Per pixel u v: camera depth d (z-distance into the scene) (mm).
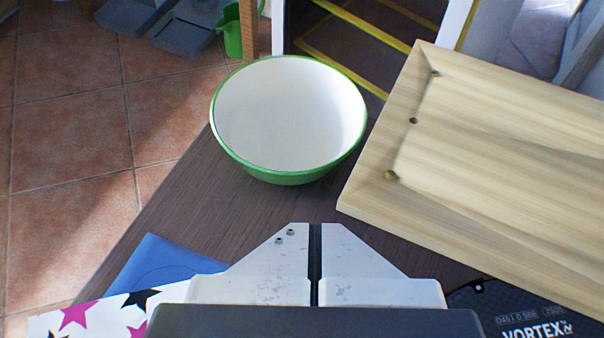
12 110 1492
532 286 283
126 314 396
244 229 449
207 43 1669
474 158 330
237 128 483
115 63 1624
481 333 92
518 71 1674
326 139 495
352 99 466
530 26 1819
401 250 443
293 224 151
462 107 356
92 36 1697
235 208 462
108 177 1364
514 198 313
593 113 358
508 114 354
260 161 486
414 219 301
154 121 1486
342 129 482
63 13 1765
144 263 425
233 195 470
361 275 123
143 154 1414
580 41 1425
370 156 328
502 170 325
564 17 1861
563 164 330
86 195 1328
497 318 380
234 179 480
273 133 508
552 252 291
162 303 99
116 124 1474
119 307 399
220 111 455
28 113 1487
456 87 368
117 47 1669
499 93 366
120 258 428
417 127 344
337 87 481
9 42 1667
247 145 486
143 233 443
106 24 1687
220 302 110
